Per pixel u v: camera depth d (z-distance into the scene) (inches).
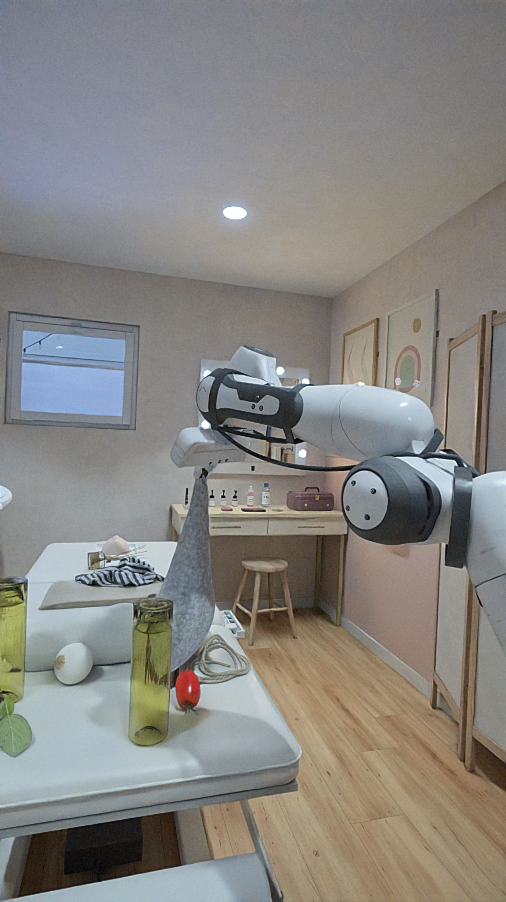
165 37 51.88
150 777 30.93
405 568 97.80
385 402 23.83
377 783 65.20
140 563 75.86
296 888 49.05
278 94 59.50
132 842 49.66
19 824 28.94
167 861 51.60
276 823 57.48
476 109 60.64
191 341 126.68
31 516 117.21
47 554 87.67
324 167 74.37
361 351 118.54
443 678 80.16
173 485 126.32
